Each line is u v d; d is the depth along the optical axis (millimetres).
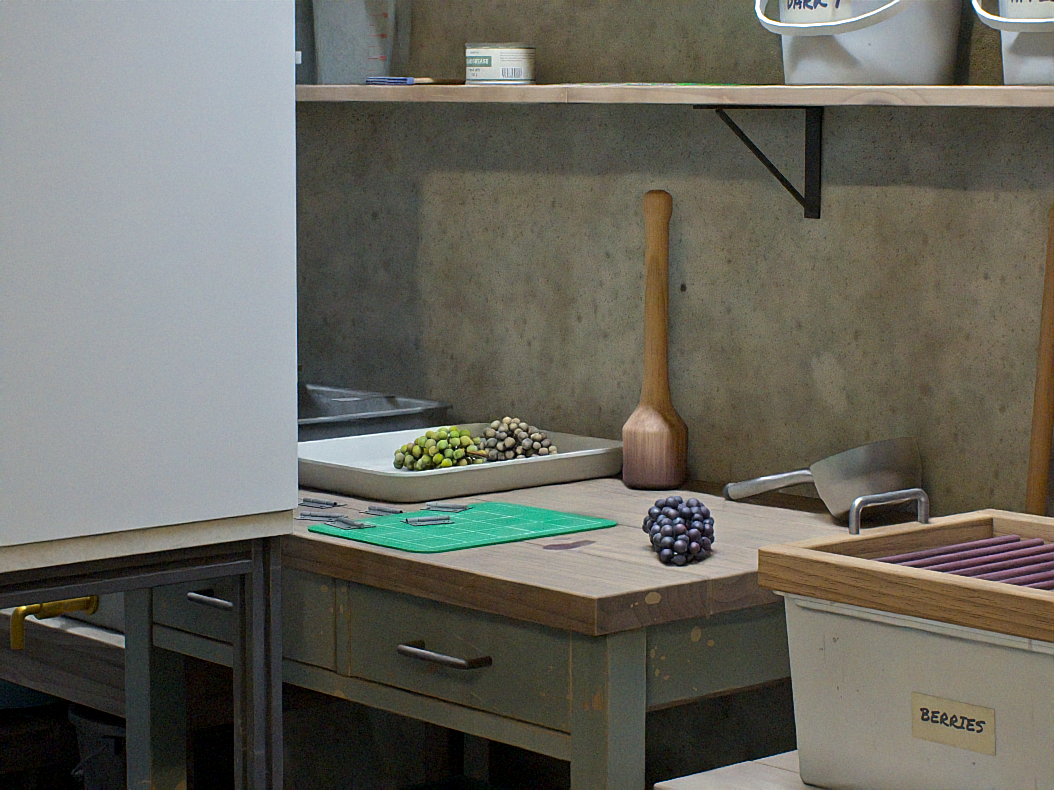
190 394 2748
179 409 2741
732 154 3319
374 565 2863
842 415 3215
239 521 2812
